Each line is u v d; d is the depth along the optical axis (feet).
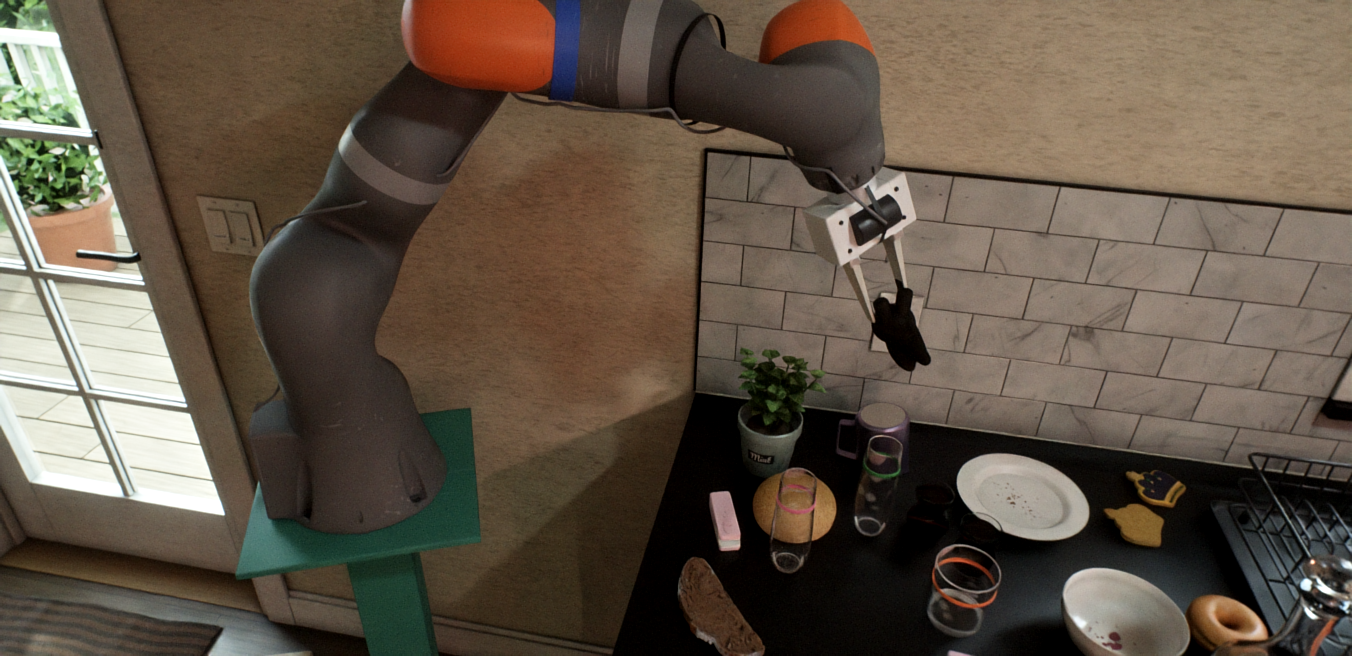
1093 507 4.395
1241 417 4.571
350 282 3.541
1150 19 3.687
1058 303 4.425
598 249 4.793
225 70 4.641
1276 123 3.810
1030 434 4.874
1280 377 4.411
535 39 2.898
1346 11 3.538
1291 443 4.597
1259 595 3.905
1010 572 3.989
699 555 4.010
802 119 2.869
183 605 7.312
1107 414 4.713
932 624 3.711
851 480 4.508
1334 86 3.691
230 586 7.490
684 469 4.535
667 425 5.366
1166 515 4.363
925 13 3.841
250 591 7.451
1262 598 3.890
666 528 4.154
